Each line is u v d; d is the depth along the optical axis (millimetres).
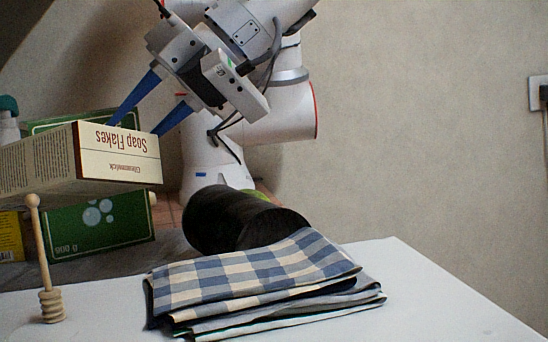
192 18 822
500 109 1561
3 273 934
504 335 436
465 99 1540
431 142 1540
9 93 1347
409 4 1478
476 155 1567
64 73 1363
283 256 612
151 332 509
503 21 1528
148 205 1028
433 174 1554
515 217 1615
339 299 506
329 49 1460
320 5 1441
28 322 548
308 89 1261
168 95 1411
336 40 1460
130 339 498
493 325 454
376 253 648
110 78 1383
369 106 1498
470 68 1530
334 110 1484
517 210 1613
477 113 1551
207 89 730
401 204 1550
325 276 523
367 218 1539
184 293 542
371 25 1470
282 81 1222
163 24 734
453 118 1541
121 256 974
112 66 1379
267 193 1315
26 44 1338
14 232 979
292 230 822
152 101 1407
